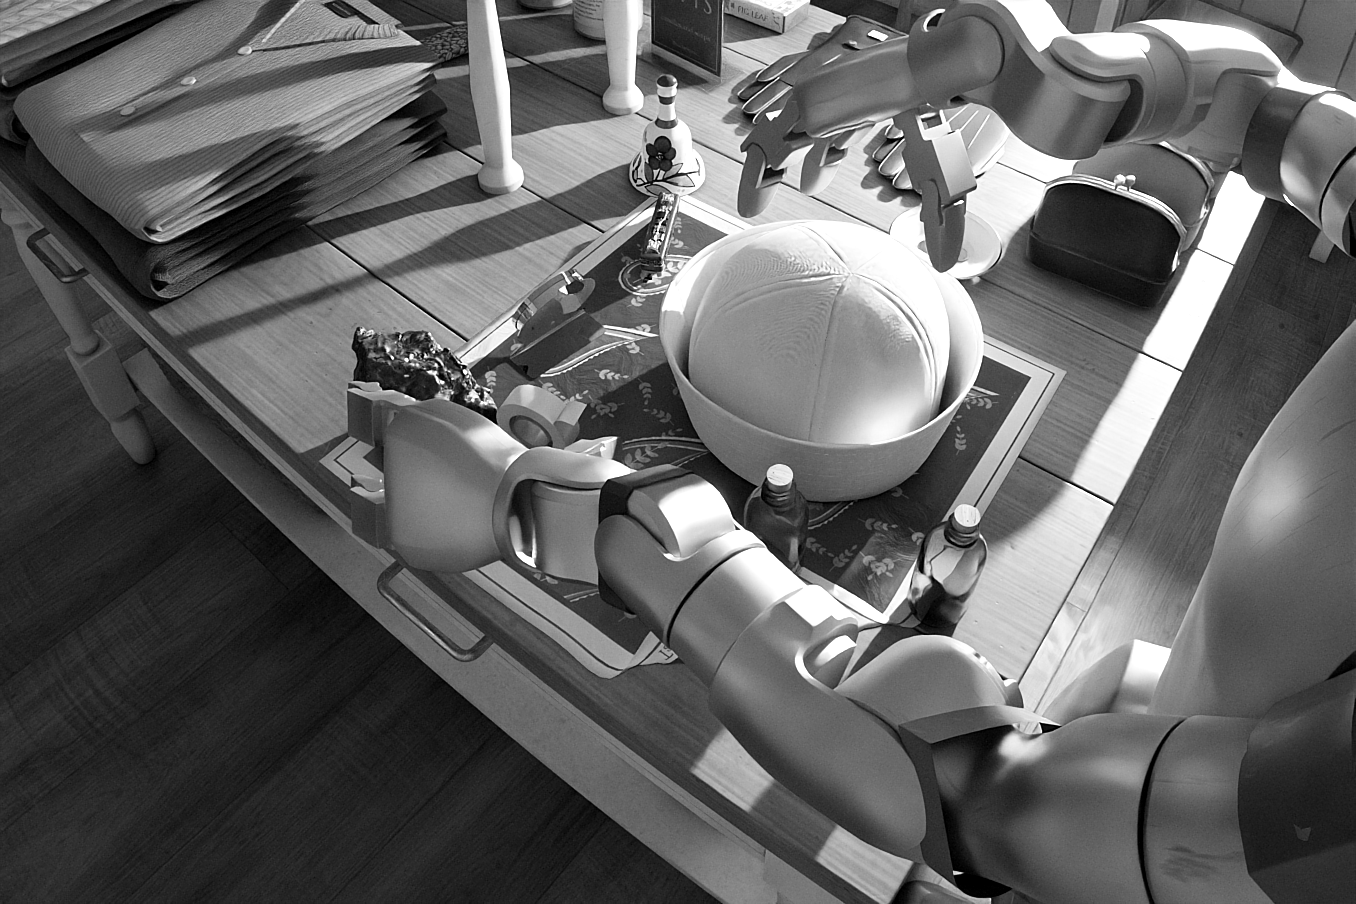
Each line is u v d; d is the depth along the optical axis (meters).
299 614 1.343
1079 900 0.286
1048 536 0.681
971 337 0.736
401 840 1.121
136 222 0.716
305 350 0.751
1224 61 0.545
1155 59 0.520
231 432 1.299
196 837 1.084
